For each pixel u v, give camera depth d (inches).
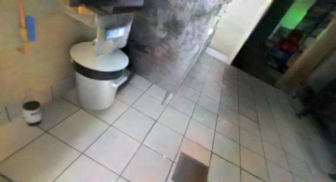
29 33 23.48
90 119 38.01
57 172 27.71
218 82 80.69
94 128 36.60
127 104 46.22
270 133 62.06
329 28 85.98
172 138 42.62
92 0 18.57
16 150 28.00
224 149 46.49
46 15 27.80
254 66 130.57
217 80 82.24
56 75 36.24
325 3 148.38
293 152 57.92
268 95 92.26
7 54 25.33
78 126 35.56
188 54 40.85
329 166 59.46
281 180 45.33
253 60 145.51
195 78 74.86
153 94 54.09
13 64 26.86
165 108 50.93
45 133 31.90
